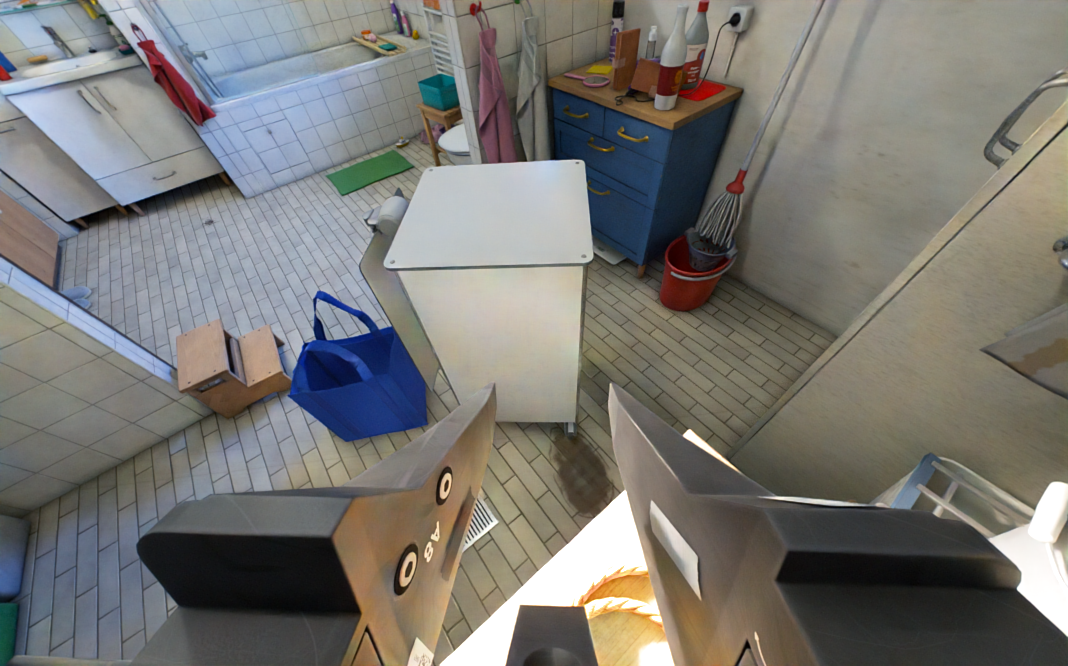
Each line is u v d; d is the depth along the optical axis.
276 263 2.248
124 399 1.360
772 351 1.609
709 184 1.735
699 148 1.494
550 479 1.335
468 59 1.401
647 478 0.089
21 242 2.130
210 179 3.010
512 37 1.454
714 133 1.497
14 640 1.139
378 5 3.131
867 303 1.469
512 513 1.273
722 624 0.060
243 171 2.659
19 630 1.160
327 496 0.052
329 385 1.436
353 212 2.547
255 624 0.053
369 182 2.775
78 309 1.208
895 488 0.728
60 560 1.280
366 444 1.470
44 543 1.319
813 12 1.084
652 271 1.975
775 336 1.657
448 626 1.092
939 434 0.722
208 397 1.469
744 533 0.053
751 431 1.152
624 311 1.812
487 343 0.999
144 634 1.133
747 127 1.477
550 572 0.394
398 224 0.882
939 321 0.627
